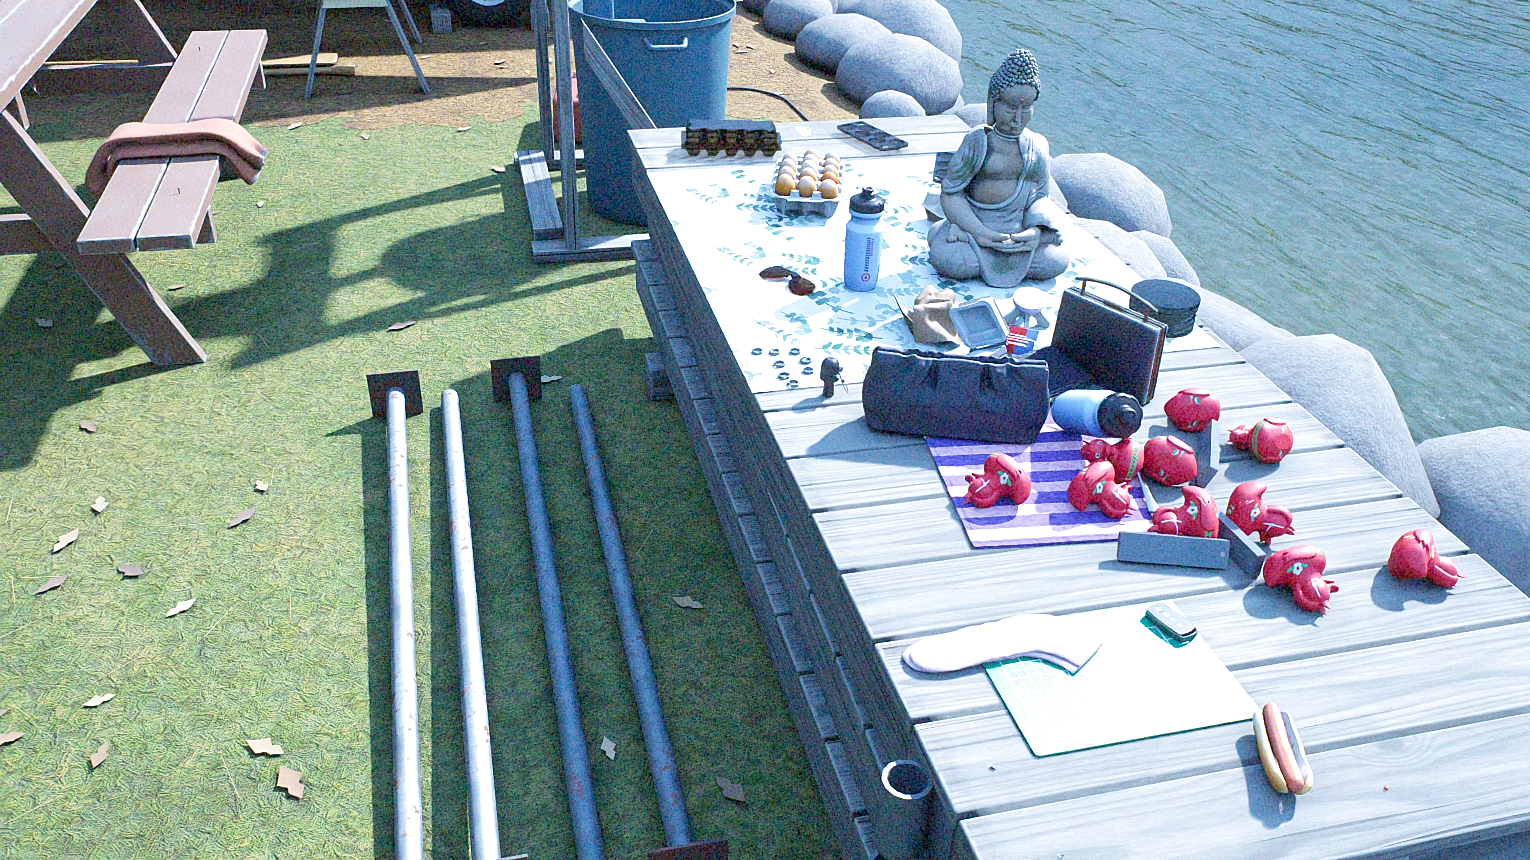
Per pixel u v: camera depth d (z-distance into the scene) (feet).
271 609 7.815
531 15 19.603
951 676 4.980
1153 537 5.617
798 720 6.631
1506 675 5.106
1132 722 4.781
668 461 9.406
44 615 7.691
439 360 10.597
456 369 10.476
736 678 7.442
